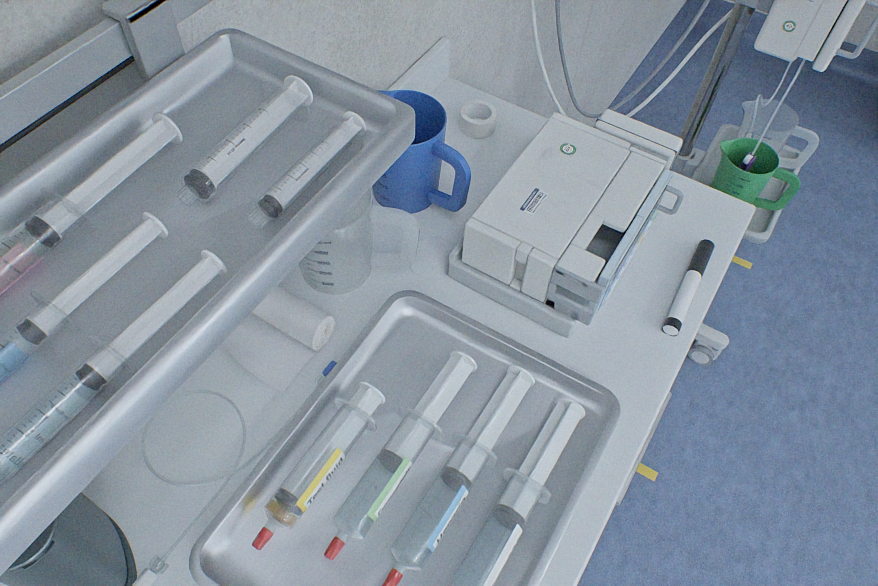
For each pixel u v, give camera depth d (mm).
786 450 1602
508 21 1105
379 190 797
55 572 458
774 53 1044
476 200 834
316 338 681
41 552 434
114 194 432
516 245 672
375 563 585
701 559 1454
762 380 1707
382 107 456
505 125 913
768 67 2438
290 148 460
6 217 404
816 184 2109
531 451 627
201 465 633
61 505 315
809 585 1430
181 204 429
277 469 626
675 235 812
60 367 361
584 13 1451
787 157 1359
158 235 414
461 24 960
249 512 605
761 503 1527
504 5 1061
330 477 627
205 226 419
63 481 308
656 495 1530
